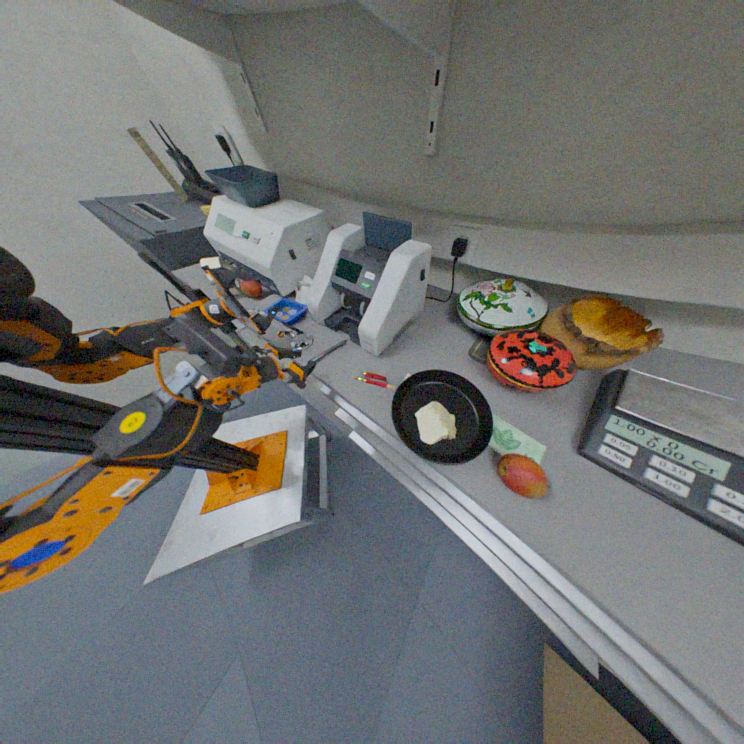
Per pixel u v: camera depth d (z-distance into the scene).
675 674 0.294
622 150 0.407
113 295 1.229
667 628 0.295
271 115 0.782
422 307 0.651
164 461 0.331
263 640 0.901
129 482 0.310
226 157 1.089
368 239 0.608
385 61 0.518
